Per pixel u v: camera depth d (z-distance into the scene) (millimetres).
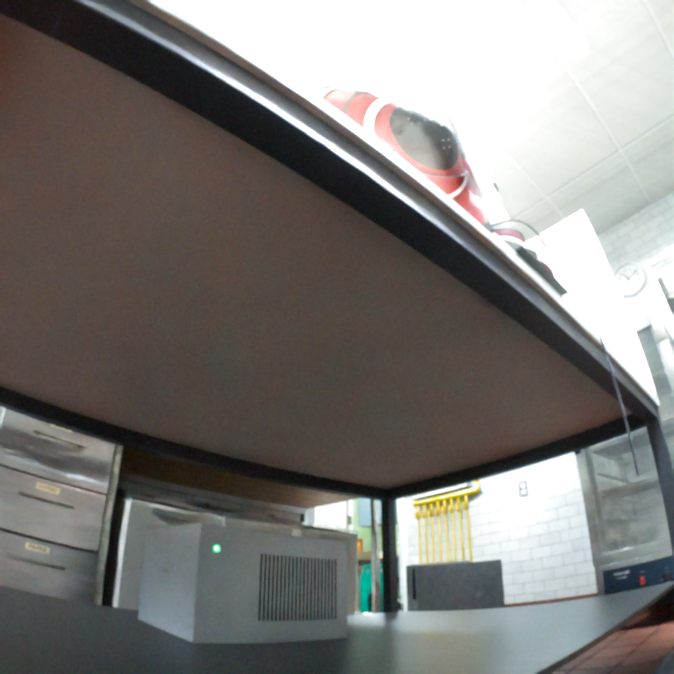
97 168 510
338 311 782
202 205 574
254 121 417
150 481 2140
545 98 2147
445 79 2112
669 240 2536
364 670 502
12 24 329
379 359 928
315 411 1171
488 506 2990
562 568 2360
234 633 720
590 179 2600
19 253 638
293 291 734
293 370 972
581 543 2338
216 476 2017
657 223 2642
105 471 1452
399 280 708
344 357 921
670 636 1042
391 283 715
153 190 548
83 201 555
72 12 298
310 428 1284
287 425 1265
